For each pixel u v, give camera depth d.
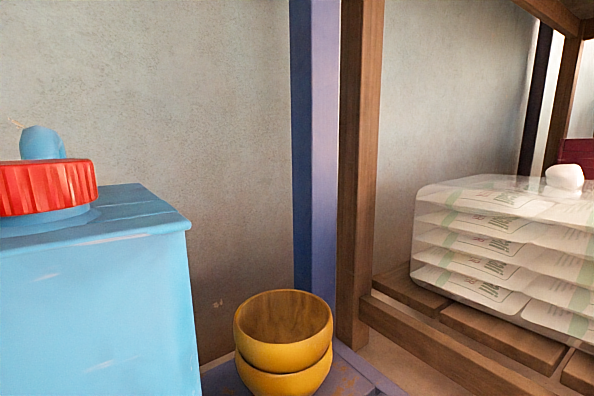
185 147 0.452
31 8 0.329
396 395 0.353
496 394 0.360
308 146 0.391
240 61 0.479
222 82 0.468
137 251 0.123
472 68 0.912
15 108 0.336
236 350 0.319
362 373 0.387
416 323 0.458
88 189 0.136
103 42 0.372
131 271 0.123
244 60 0.483
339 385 0.343
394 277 0.567
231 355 0.559
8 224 0.117
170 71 0.422
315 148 0.390
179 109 0.438
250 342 0.283
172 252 0.135
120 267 0.120
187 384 0.150
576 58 1.054
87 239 0.113
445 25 0.791
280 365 0.277
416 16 0.715
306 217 0.418
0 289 0.100
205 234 0.496
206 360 0.539
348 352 0.425
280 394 0.285
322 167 0.403
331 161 0.411
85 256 0.113
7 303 0.102
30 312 0.106
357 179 0.484
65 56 0.353
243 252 0.545
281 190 0.571
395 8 0.668
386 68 0.685
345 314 0.558
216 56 0.456
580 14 0.993
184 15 0.420
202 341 0.527
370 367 0.397
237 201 0.520
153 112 0.418
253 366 0.297
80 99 0.368
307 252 0.428
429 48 0.768
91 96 0.374
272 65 0.514
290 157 0.570
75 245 0.110
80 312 0.115
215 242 0.509
